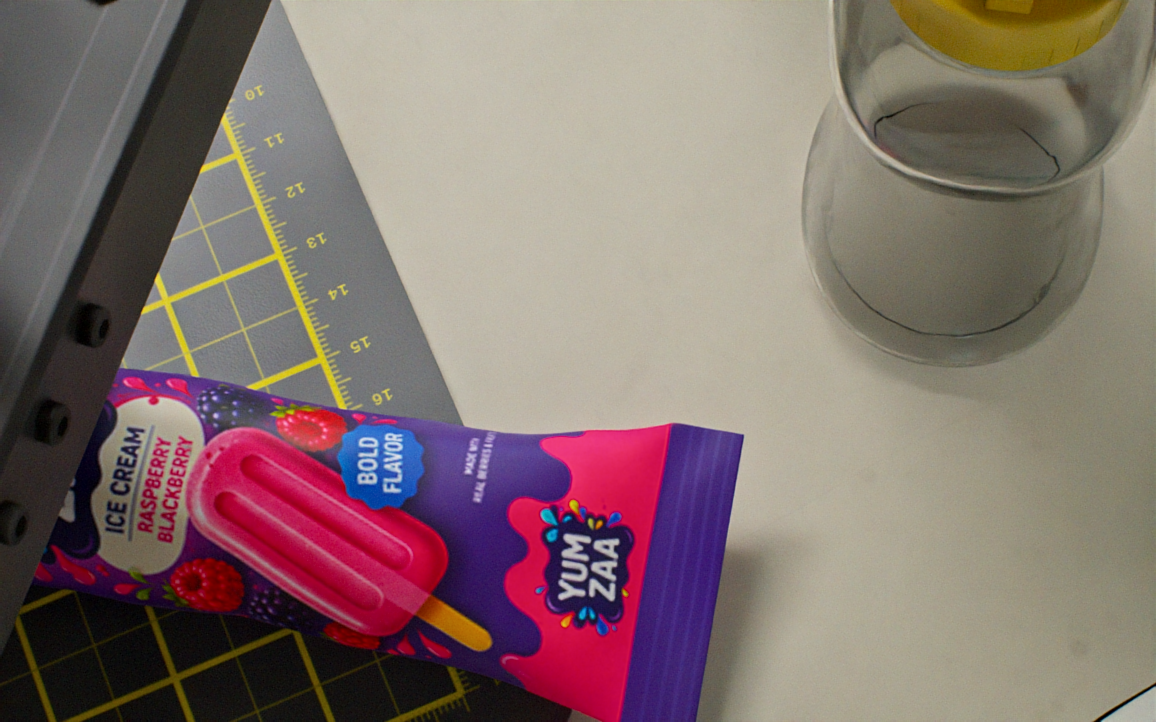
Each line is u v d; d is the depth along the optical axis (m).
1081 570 0.473
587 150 0.511
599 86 0.516
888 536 0.478
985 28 0.383
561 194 0.507
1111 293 0.494
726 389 0.490
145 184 0.312
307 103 0.515
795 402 0.488
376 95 0.518
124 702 0.470
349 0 0.526
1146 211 0.500
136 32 0.310
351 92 0.518
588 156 0.510
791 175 0.506
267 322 0.498
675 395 0.490
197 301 0.500
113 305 0.312
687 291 0.498
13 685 0.473
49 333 0.297
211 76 0.324
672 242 0.502
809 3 0.521
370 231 0.504
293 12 0.526
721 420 0.488
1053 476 0.480
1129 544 0.475
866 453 0.484
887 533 0.478
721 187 0.506
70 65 0.309
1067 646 0.468
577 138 0.512
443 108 0.516
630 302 0.498
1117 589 0.471
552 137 0.512
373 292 0.499
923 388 0.488
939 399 0.487
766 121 0.511
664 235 0.503
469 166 0.511
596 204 0.506
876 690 0.467
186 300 0.500
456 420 0.488
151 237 0.319
